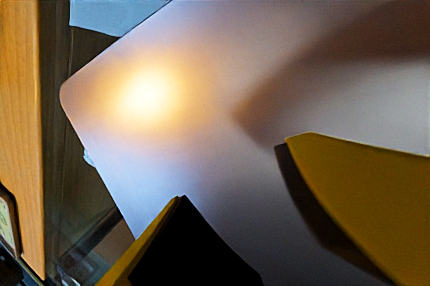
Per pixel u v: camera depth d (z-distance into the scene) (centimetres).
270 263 8.7
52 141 25.5
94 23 21.4
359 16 5.7
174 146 9.5
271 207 7.7
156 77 8.8
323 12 5.8
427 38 5.6
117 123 11.1
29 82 20.8
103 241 204.0
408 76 5.8
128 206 13.0
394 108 5.9
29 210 34.3
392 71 5.8
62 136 26.4
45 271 43.5
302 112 6.4
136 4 24.4
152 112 9.6
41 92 20.9
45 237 36.1
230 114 7.4
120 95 10.3
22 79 21.4
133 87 9.7
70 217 39.3
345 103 6.1
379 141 6.2
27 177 29.9
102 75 10.6
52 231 36.8
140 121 10.2
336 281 8.0
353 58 5.8
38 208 31.5
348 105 6.1
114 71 10.1
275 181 7.3
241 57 6.5
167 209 5.6
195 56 7.4
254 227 8.4
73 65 22.1
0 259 294.3
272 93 6.5
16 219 40.7
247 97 6.8
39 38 18.0
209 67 7.3
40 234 35.3
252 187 7.8
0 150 32.7
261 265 8.9
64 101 13.2
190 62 7.7
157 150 10.2
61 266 44.4
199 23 6.9
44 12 17.2
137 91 9.7
